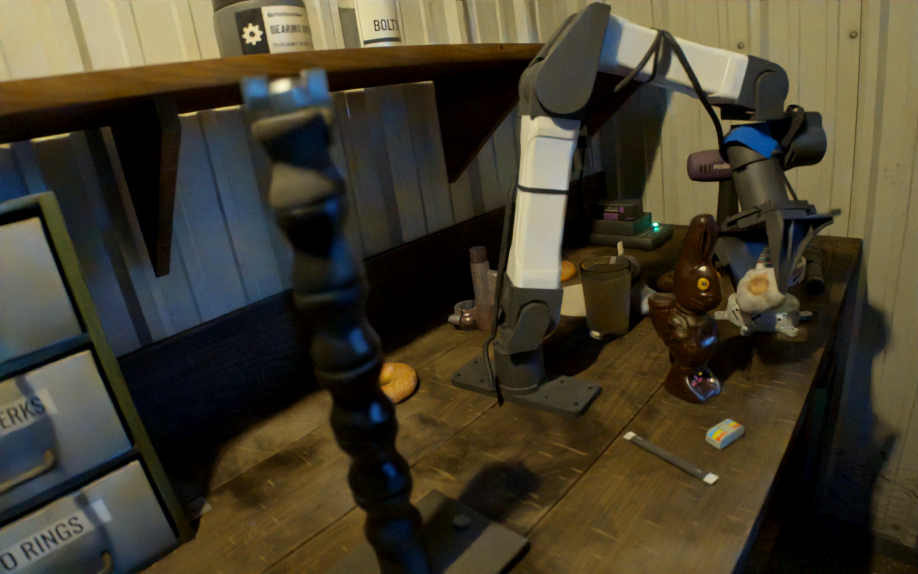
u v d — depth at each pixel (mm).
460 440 587
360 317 317
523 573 398
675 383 595
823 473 1237
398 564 370
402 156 932
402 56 573
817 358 615
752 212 548
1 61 491
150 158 481
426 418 640
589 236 1220
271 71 464
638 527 422
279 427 663
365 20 644
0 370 350
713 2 1080
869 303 1061
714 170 903
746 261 596
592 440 549
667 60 532
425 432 611
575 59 505
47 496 381
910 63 869
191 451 631
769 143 565
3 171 511
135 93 383
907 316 1013
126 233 601
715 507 426
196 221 682
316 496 523
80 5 539
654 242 1113
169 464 608
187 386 659
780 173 557
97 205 582
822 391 1197
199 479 573
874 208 997
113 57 574
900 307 1018
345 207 292
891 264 1003
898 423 1086
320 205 280
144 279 624
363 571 407
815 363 605
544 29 1182
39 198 356
